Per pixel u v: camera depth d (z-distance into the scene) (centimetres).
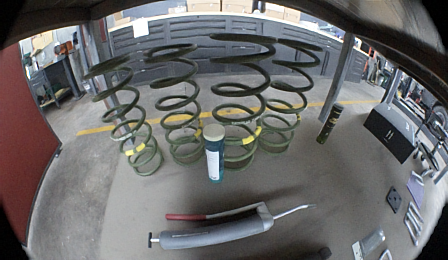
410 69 29.1
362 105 153.0
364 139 64.2
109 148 83.5
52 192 42.2
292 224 34.5
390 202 27.1
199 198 43.1
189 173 50.9
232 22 150.0
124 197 39.7
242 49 177.2
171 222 35.5
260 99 41.2
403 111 159.8
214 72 191.7
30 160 32.3
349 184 42.4
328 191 41.9
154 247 28.1
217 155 37.5
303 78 214.1
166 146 61.4
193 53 167.7
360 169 47.2
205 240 28.2
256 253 28.4
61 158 67.1
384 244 14.7
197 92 39.2
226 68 191.4
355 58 213.4
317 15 36.0
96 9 22.0
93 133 95.3
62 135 89.2
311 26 171.3
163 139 64.9
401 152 42.5
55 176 52.7
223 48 171.6
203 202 42.0
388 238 15.5
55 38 98.4
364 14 19.8
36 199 29.4
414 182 26.6
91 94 166.9
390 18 10.5
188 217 35.5
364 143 61.3
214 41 163.0
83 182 57.7
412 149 32.9
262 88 31.1
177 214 36.3
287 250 27.8
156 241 29.7
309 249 26.5
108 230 28.2
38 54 87.9
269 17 149.4
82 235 32.4
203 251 29.1
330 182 45.0
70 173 59.5
